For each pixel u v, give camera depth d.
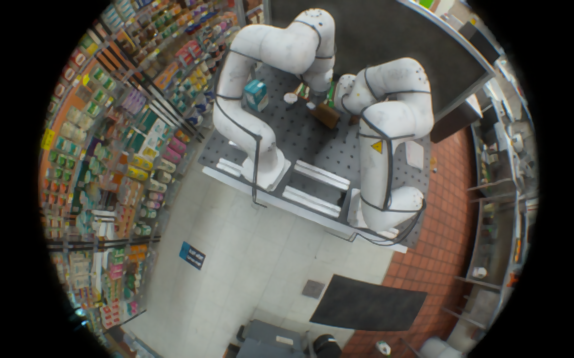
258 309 1.219
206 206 1.436
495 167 1.260
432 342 0.882
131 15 0.261
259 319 1.191
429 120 0.210
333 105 0.711
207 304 1.205
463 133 1.746
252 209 1.440
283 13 0.500
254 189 0.393
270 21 0.554
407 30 0.347
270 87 0.737
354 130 0.688
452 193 1.495
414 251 1.345
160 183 1.208
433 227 1.399
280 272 1.315
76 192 0.479
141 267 1.096
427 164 0.661
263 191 0.620
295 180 0.632
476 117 0.804
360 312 1.197
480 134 1.492
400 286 1.256
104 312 0.460
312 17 0.184
